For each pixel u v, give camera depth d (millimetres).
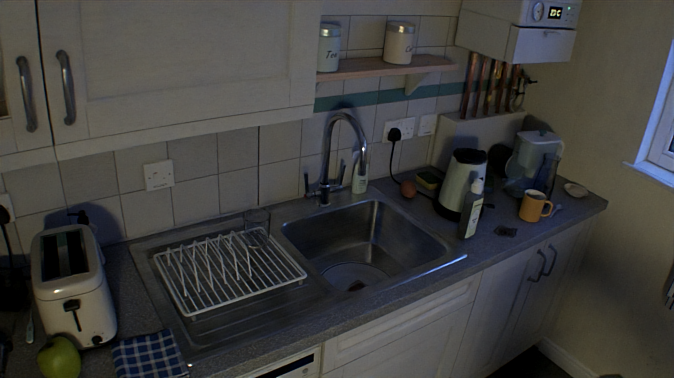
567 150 2057
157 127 978
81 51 815
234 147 1467
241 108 1073
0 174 1071
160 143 1316
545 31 1659
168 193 1399
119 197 1310
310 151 1650
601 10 1772
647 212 1800
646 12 1622
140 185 1333
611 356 2047
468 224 1534
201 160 1418
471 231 1564
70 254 1017
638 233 1849
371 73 1459
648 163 1844
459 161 1719
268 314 1188
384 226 1756
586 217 1852
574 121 1997
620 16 1713
